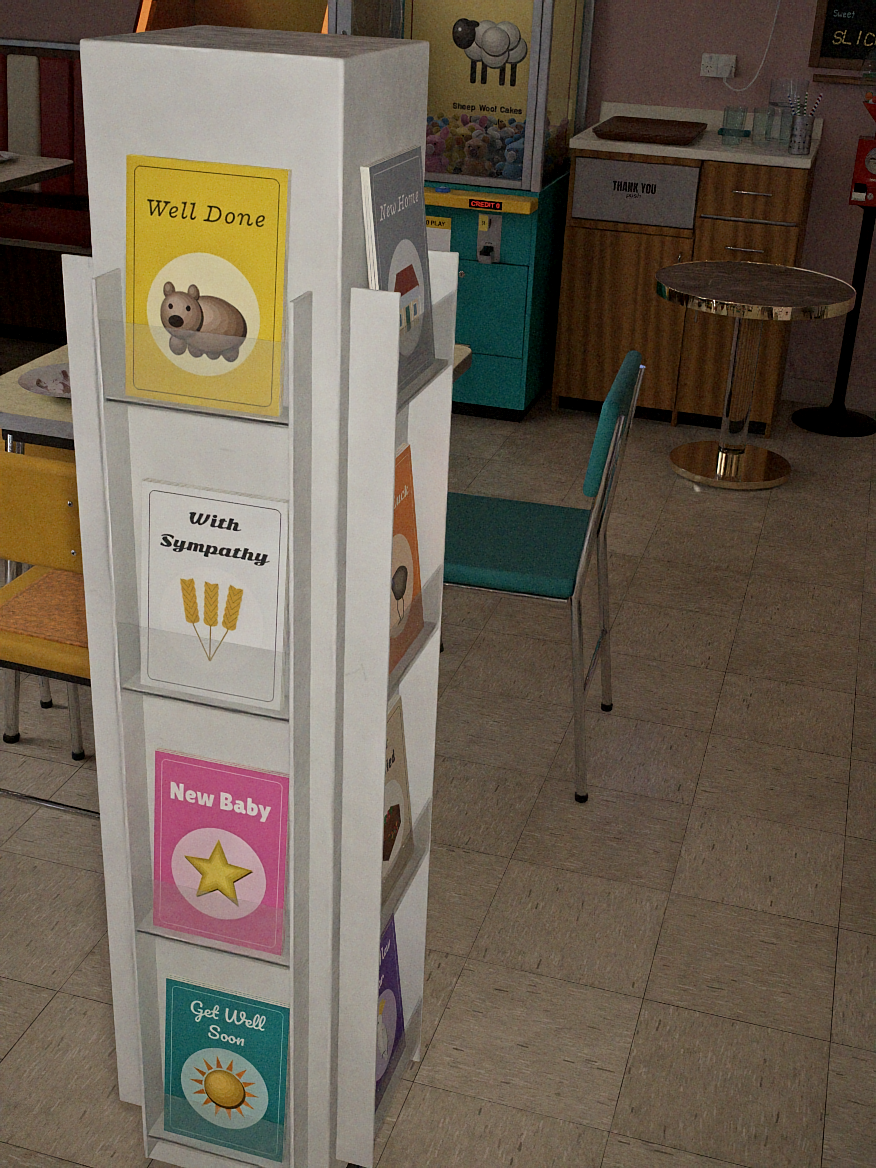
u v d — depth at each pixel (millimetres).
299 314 1015
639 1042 2246
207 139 1011
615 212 4798
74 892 2524
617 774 2955
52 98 5673
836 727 3171
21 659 2355
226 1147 1383
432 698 1350
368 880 1262
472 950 2429
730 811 2849
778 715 3209
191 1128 1388
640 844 2732
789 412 5258
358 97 1000
